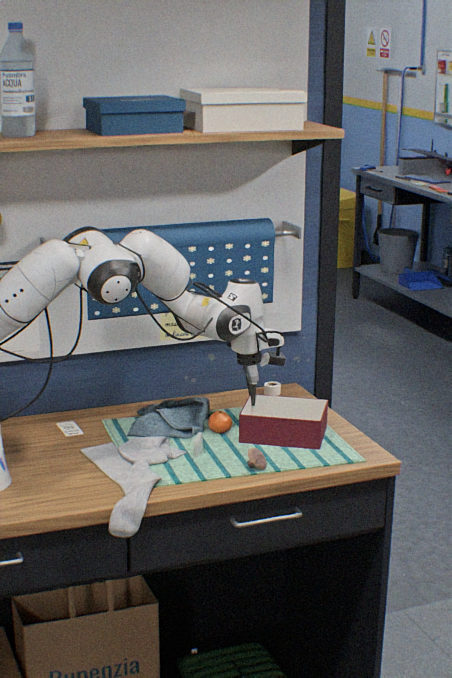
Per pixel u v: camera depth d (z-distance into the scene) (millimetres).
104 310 2659
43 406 2826
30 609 2723
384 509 2603
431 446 4942
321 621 3032
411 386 5722
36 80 2561
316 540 2579
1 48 2508
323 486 2493
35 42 2534
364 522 2592
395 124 7775
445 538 4078
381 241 7119
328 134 2644
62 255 2256
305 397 2969
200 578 3134
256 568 3197
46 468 2495
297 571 3161
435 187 6354
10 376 2769
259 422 2619
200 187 2795
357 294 7396
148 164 2726
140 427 2715
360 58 8151
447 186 6488
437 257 7437
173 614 3136
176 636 3162
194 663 2959
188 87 2706
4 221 2630
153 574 3071
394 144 7820
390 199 6791
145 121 2500
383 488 2584
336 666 2964
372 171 7013
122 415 2824
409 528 4159
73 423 2760
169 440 2658
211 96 2531
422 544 4033
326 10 2804
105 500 2339
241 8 2698
